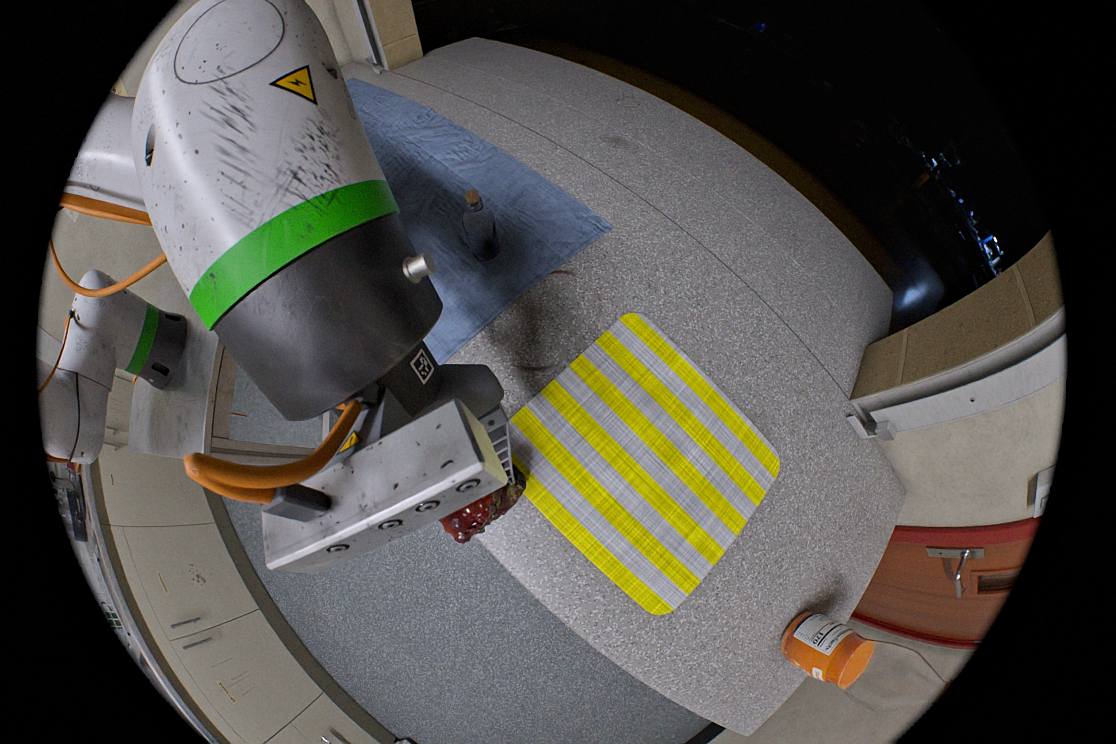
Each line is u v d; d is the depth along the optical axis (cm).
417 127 48.9
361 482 7.2
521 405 31.5
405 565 98.1
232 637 44.9
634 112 52.6
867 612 51.4
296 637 76.9
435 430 7.9
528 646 88.9
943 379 17.0
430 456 7.4
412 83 58.2
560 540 27.1
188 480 77.1
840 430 31.1
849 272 41.0
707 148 49.4
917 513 25.5
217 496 94.4
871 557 24.3
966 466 15.0
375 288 9.2
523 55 64.6
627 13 344.9
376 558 97.9
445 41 226.7
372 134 47.4
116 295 14.3
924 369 20.4
